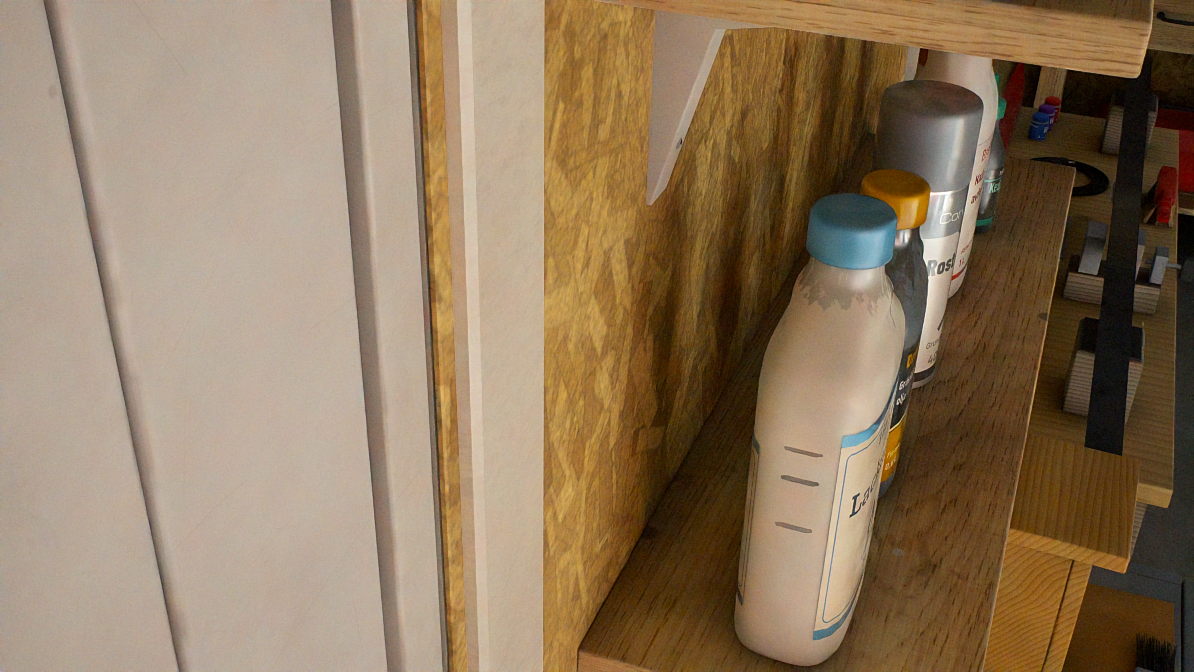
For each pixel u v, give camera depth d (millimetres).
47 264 261
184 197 298
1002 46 444
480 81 396
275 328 346
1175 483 3005
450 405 448
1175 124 3867
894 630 686
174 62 284
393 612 457
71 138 265
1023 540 1090
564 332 545
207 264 311
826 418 577
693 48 570
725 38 690
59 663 291
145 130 280
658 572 720
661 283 673
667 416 746
